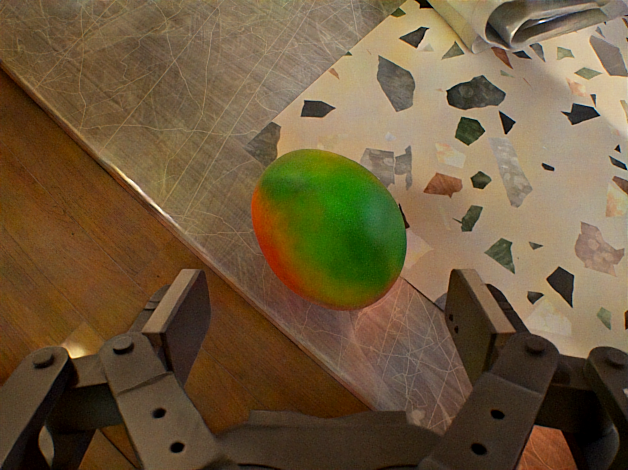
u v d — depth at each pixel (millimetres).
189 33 266
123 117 245
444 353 211
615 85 269
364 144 243
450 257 224
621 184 244
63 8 272
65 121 244
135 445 63
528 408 68
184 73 256
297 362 1069
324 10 277
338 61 261
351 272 141
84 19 269
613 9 215
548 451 197
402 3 282
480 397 71
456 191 237
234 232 226
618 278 225
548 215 235
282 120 246
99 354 91
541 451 197
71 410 89
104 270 1119
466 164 242
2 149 1221
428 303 218
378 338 212
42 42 262
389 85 257
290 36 268
